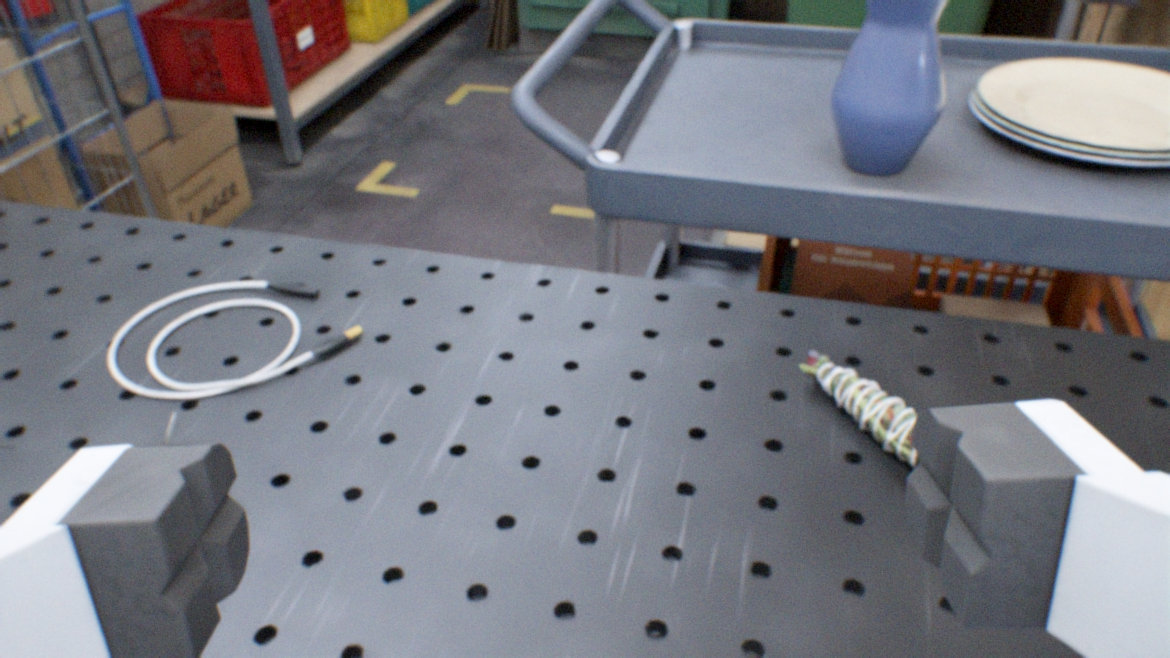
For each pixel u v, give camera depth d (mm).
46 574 80
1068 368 636
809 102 994
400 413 610
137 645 87
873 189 756
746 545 510
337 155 2915
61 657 82
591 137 2993
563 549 510
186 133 2540
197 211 2379
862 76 785
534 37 3666
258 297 732
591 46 3621
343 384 637
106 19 2943
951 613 484
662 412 606
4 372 657
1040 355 649
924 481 98
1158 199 792
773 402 612
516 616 474
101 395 633
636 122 958
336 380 641
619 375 639
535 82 848
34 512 83
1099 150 817
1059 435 87
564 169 2796
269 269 768
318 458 576
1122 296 964
